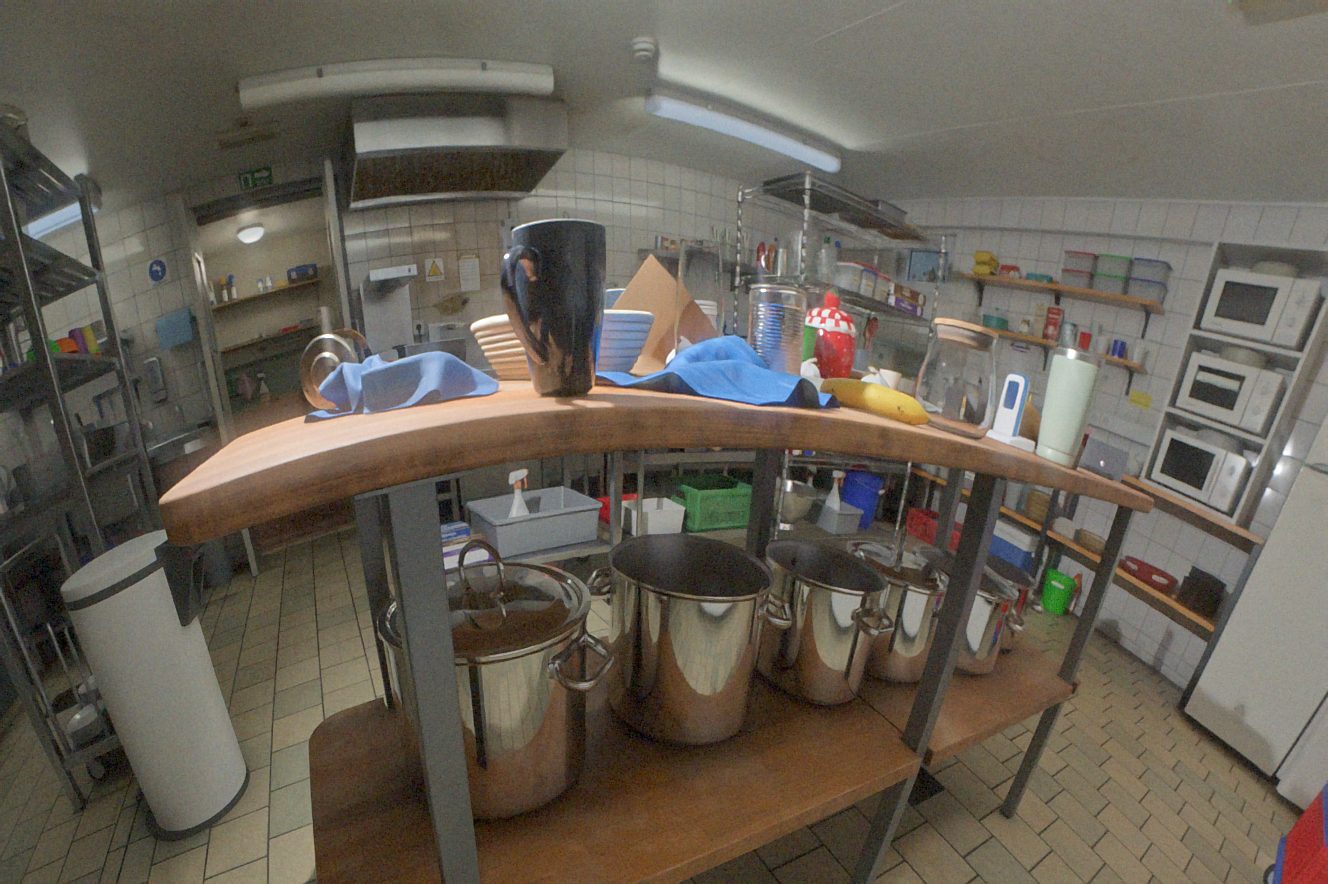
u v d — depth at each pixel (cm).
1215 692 142.3
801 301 45.2
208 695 139.4
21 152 74.8
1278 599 105.1
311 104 165.3
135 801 164.6
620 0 113.8
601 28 131.5
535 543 211.6
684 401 37.0
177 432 284.1
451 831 53.9
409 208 258.0
